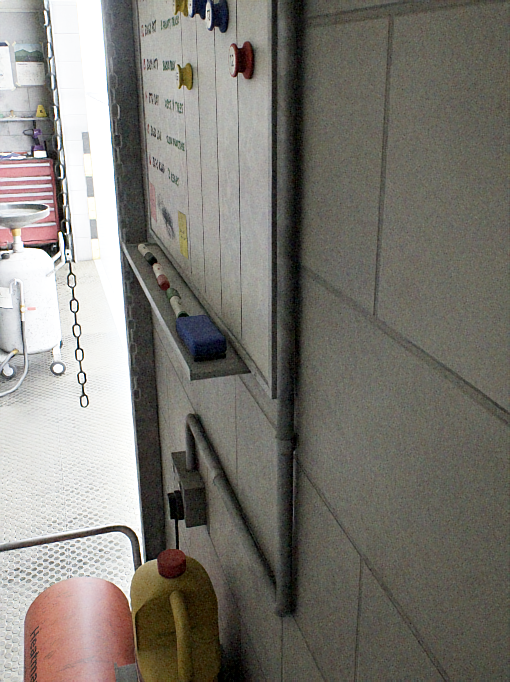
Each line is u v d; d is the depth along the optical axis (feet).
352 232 1.951
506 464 1.375
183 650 3.703
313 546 2.584
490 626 1.494
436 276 1.550
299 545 2.750
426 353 1.629
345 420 2.151
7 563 8.969
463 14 1.350
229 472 3.847
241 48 2.495
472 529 1.521
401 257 1.695
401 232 1.681
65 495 10.380
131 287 6.152
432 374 1.613
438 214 1.514
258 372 2.838
